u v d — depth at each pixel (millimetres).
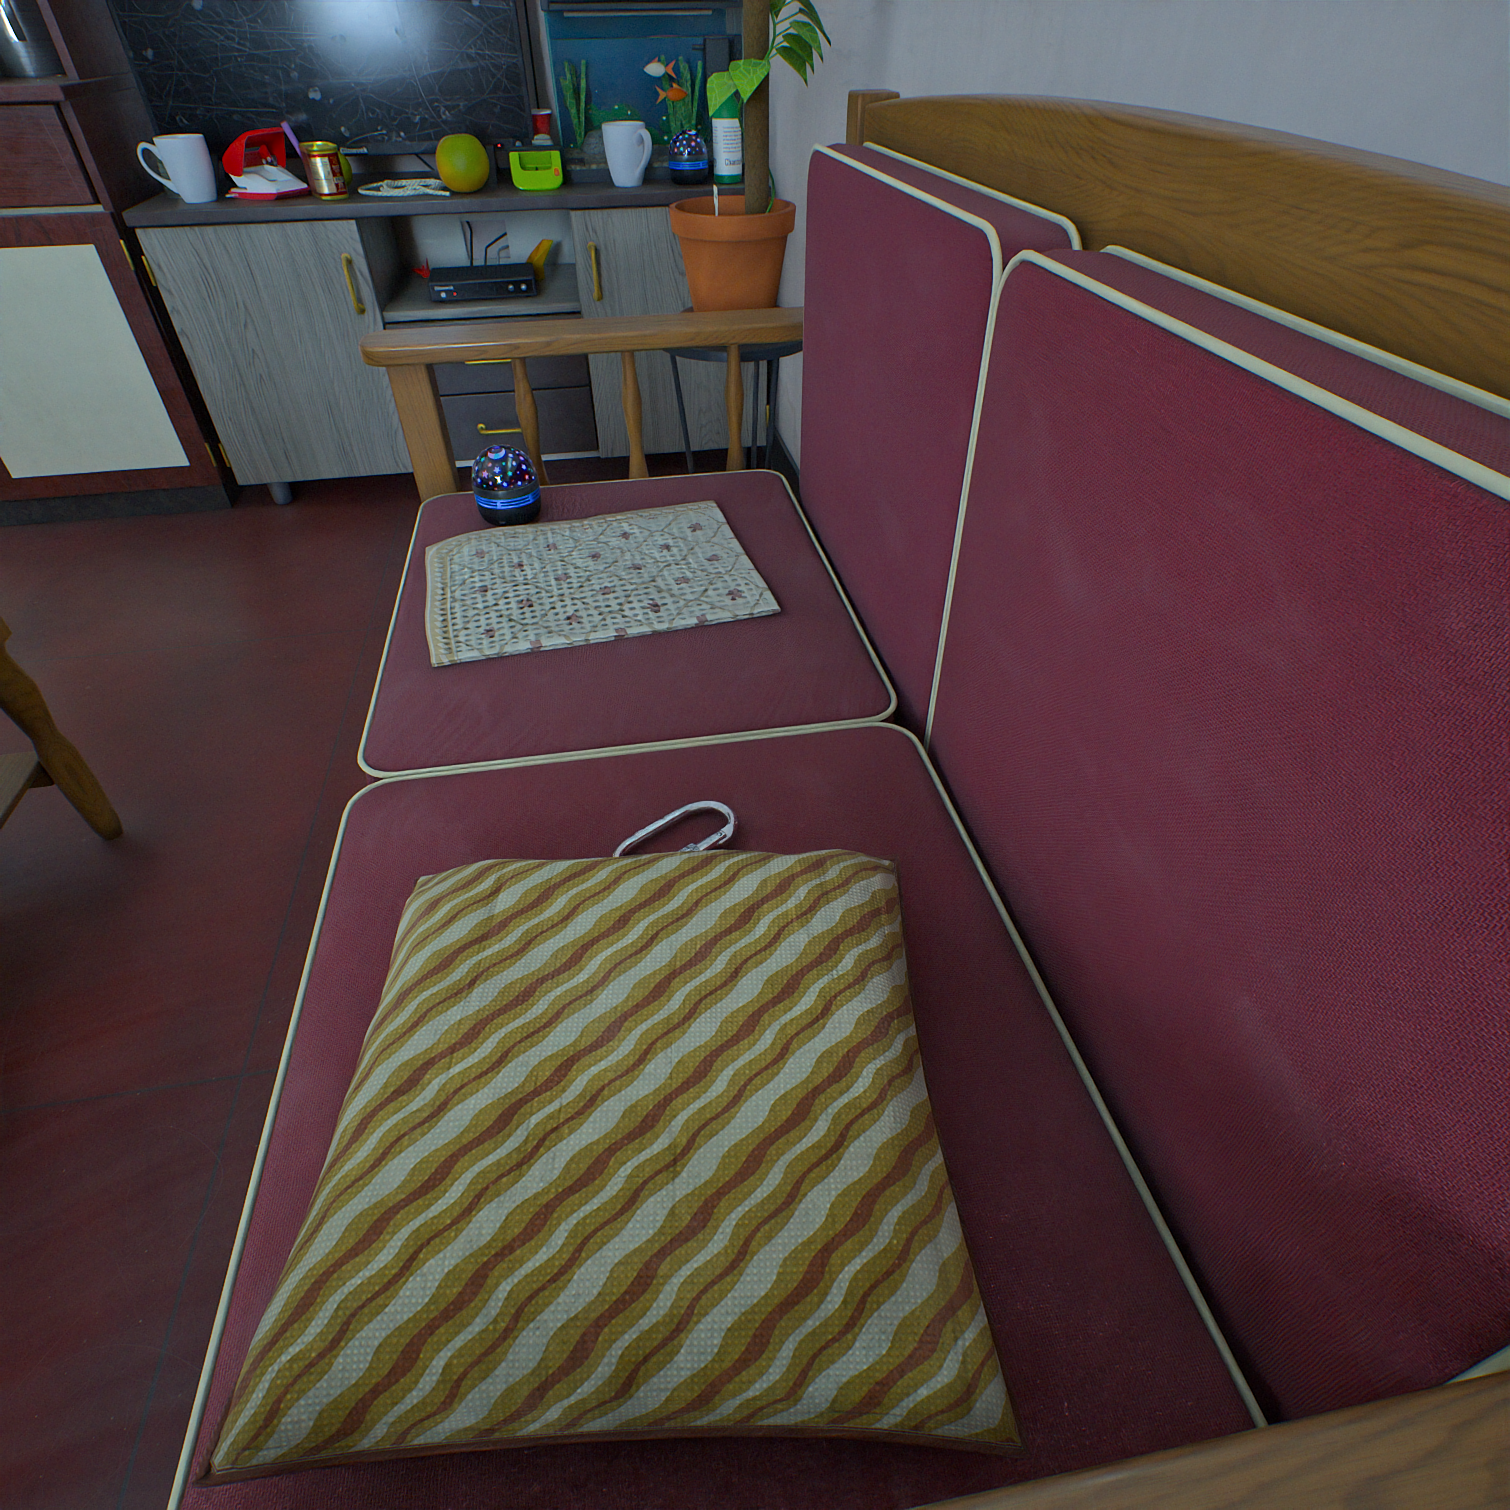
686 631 908
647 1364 350
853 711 821
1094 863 516
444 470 1187
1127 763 469
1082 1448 396
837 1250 370
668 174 1848
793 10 1544
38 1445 711
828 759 760
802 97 1555
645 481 1219
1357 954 332
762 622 923
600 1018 456
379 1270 368
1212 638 394
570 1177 392
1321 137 503
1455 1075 301
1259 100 545
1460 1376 328
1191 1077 447
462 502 1165
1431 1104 312
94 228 1645
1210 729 399
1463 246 346
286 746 1386
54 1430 719
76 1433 717
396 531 1953
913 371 717
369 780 784
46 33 1652
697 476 1232
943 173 784
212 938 1100
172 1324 776
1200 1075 439
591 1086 427
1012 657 595
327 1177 408
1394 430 307
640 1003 461
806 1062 435
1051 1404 406
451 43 1725
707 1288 359
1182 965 443
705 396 2017
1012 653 594
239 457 1935
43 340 1743
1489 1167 296
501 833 690
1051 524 522
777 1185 388
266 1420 346
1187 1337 432
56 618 1688
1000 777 639
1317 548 337
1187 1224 472
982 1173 485
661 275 1843
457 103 1785
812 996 464
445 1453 361
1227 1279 444
